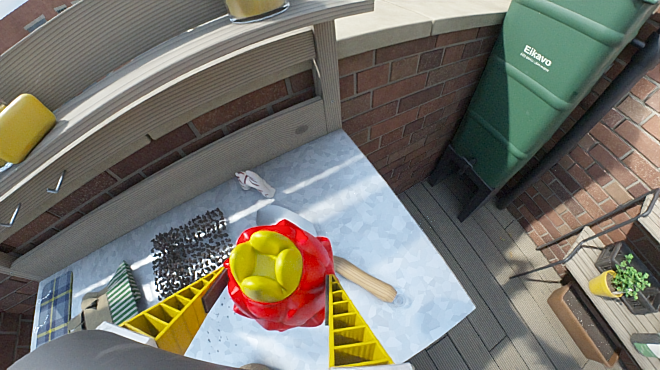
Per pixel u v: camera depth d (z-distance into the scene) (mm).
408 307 333
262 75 376
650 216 390
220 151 451
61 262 404
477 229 1209
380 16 486
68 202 368
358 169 499
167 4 218
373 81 578
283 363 303
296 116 481
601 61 336
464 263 1115
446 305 324
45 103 201
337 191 474
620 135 498
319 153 536
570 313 718
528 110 600
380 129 766
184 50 208
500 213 1237
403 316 326
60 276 402
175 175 433
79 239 394
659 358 341
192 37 232
